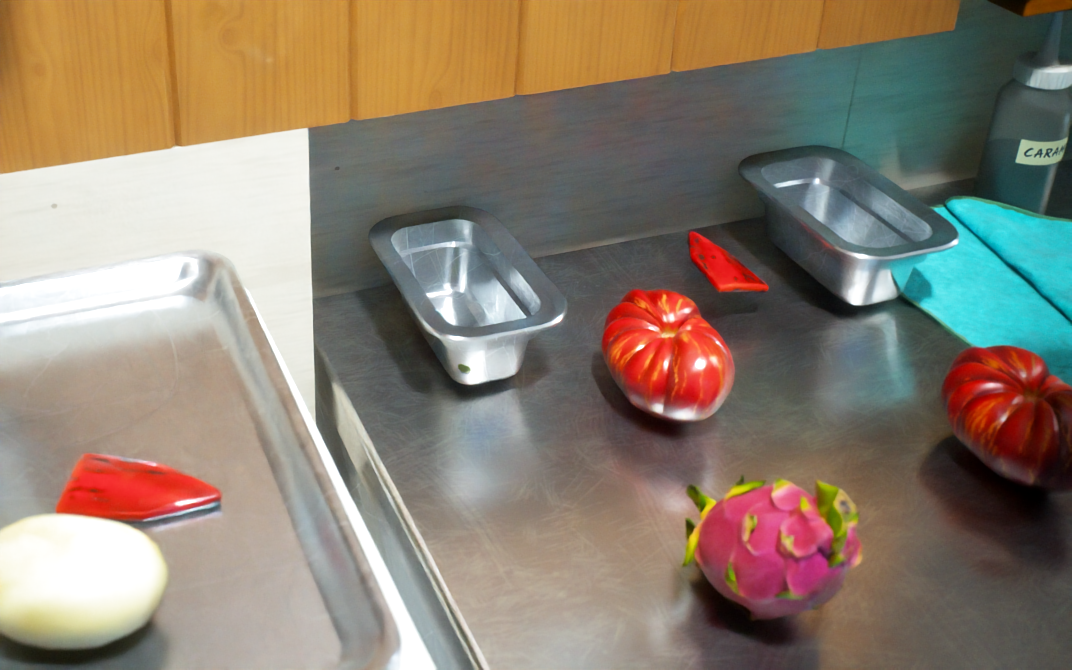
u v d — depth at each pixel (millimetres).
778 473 856
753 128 1108
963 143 1185
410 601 870
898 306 1022
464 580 781
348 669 558
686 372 858
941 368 950
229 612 593
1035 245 1081
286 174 882
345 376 961
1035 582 768
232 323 783
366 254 1055
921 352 968
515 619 754
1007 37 1141
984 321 997
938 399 919
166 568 579
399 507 840
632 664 723
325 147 998
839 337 987
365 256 1055
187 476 664
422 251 1025
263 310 928
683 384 857
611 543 805
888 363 957
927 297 1027
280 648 574
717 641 736
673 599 764
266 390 718
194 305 815
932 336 985
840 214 1089
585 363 968
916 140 1167
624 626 747
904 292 1034
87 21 793
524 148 1051
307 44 842
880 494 836
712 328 914
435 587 781
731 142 1108
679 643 735
